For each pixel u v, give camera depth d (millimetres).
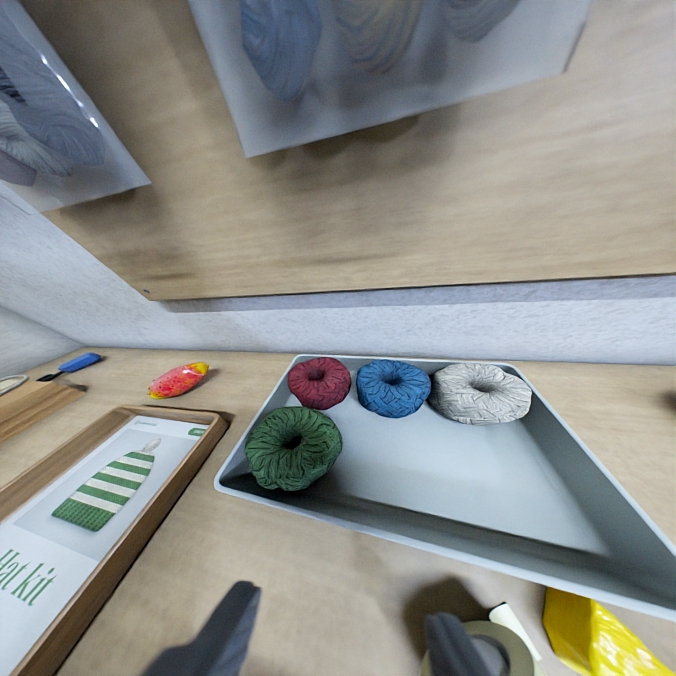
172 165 129
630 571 100
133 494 165
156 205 153
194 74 96
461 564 115
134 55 94
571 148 96
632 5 68
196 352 387
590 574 98
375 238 147
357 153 110
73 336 452
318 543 130
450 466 158
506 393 160
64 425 255
